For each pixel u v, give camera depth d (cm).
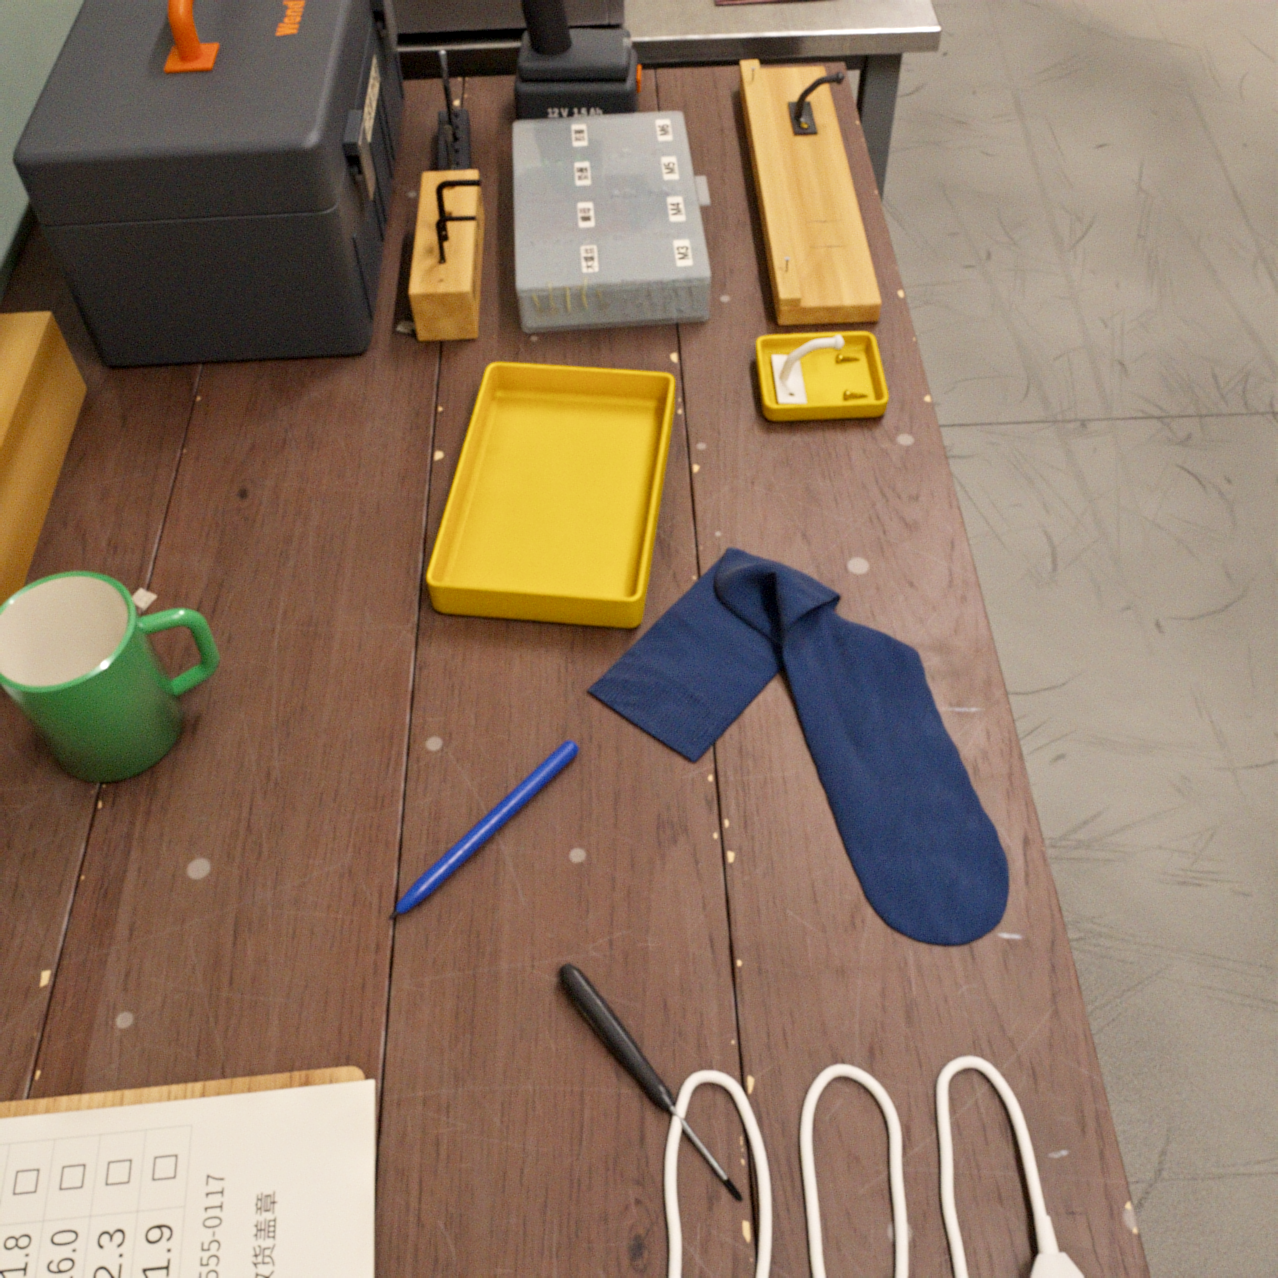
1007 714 75.0
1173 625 173.6
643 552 79.1
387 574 82.4
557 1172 60.2
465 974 66.2
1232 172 236.2
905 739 73.8
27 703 66.9
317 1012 65.1
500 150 110.8
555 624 79.7
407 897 67.9
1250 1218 128.5
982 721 74.8
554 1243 58.3
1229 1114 134.8
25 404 83.8
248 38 89.1
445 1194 59.7
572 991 64.4
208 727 75.6
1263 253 221.6
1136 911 148.9
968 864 69.0
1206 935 146.9
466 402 91.8
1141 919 148.3
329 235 86.5
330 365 94.5
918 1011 64.5
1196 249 222.5
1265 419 197.0
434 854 70.4
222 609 81.0
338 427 90.6
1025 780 72.3
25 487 83.3
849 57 127.4
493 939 67.3
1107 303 214.1
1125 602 176.2
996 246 223.8
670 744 74.0
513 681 77.2
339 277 89.2
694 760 73.4
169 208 84.2
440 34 122.9
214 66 87.0
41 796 73.0
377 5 100.2
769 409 88.9
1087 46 263.7
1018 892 68.3
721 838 71.5
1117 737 163.2
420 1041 64.1
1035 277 218.5
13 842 71.3
